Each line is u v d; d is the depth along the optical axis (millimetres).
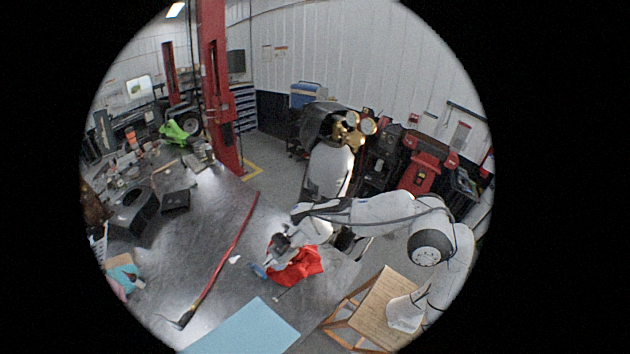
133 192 979
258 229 897
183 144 1631
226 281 648
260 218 958
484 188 1209
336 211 450
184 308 506
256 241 836
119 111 3546
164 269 638
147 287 535
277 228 906
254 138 3830
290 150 3064
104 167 2713
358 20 1478
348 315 1114
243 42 3052
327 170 771
